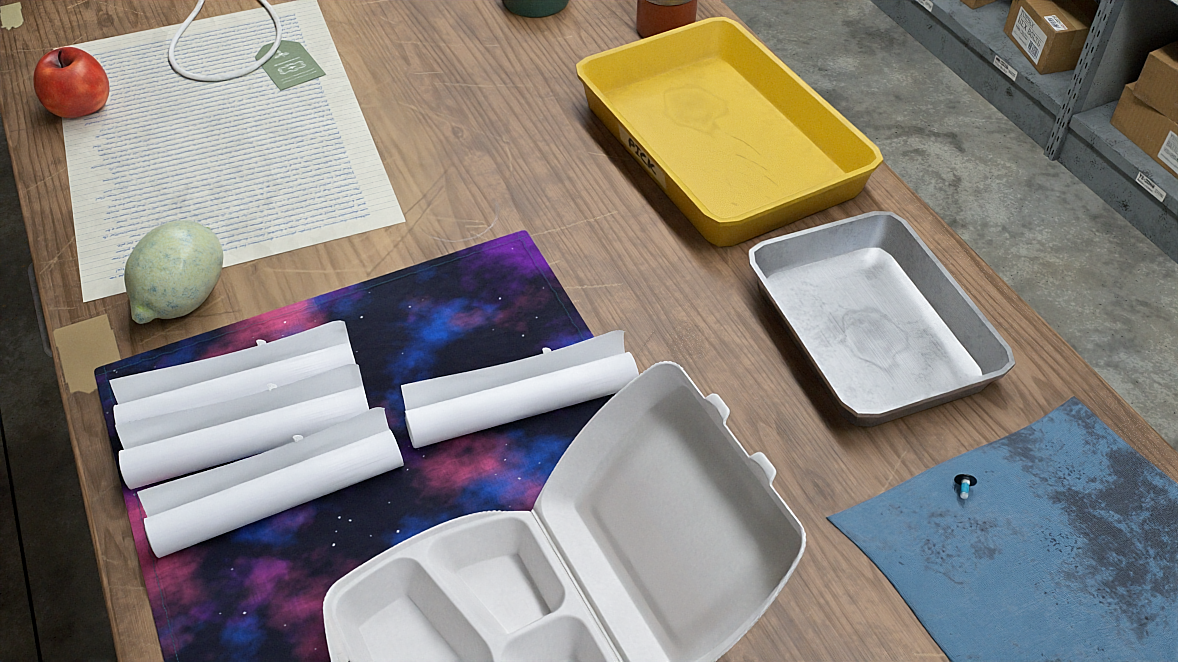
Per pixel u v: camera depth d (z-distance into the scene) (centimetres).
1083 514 86.9
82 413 93.4
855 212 109.8
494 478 89.0
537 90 122.8
